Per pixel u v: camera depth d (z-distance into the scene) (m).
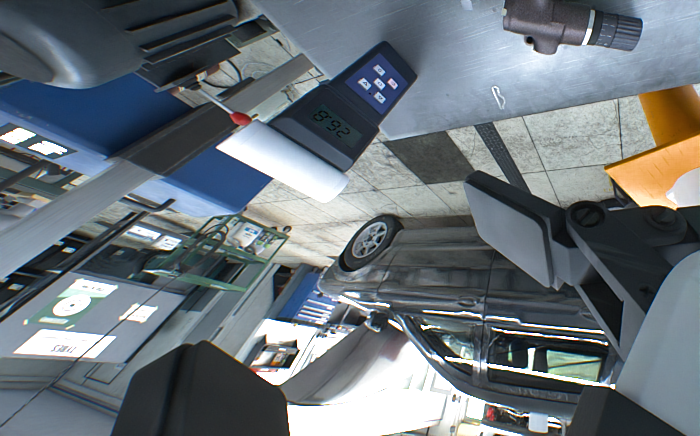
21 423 3.421
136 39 0.371
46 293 2.981
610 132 1.623
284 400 0.060
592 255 0.057
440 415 8.022
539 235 0.067
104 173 0.580
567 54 0.350
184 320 5.110
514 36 0.339
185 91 1.759
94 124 0.615
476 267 2.072
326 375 2.254
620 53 0.341
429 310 1.988
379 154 2.072
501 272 1.981
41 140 0.592
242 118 0.645
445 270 2.144
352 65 0.307
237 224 3.270
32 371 4.862
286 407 0.059
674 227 0.065
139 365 4.653
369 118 0.303
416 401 7.242
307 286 4.883
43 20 0.299
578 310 1.644
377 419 6.111
